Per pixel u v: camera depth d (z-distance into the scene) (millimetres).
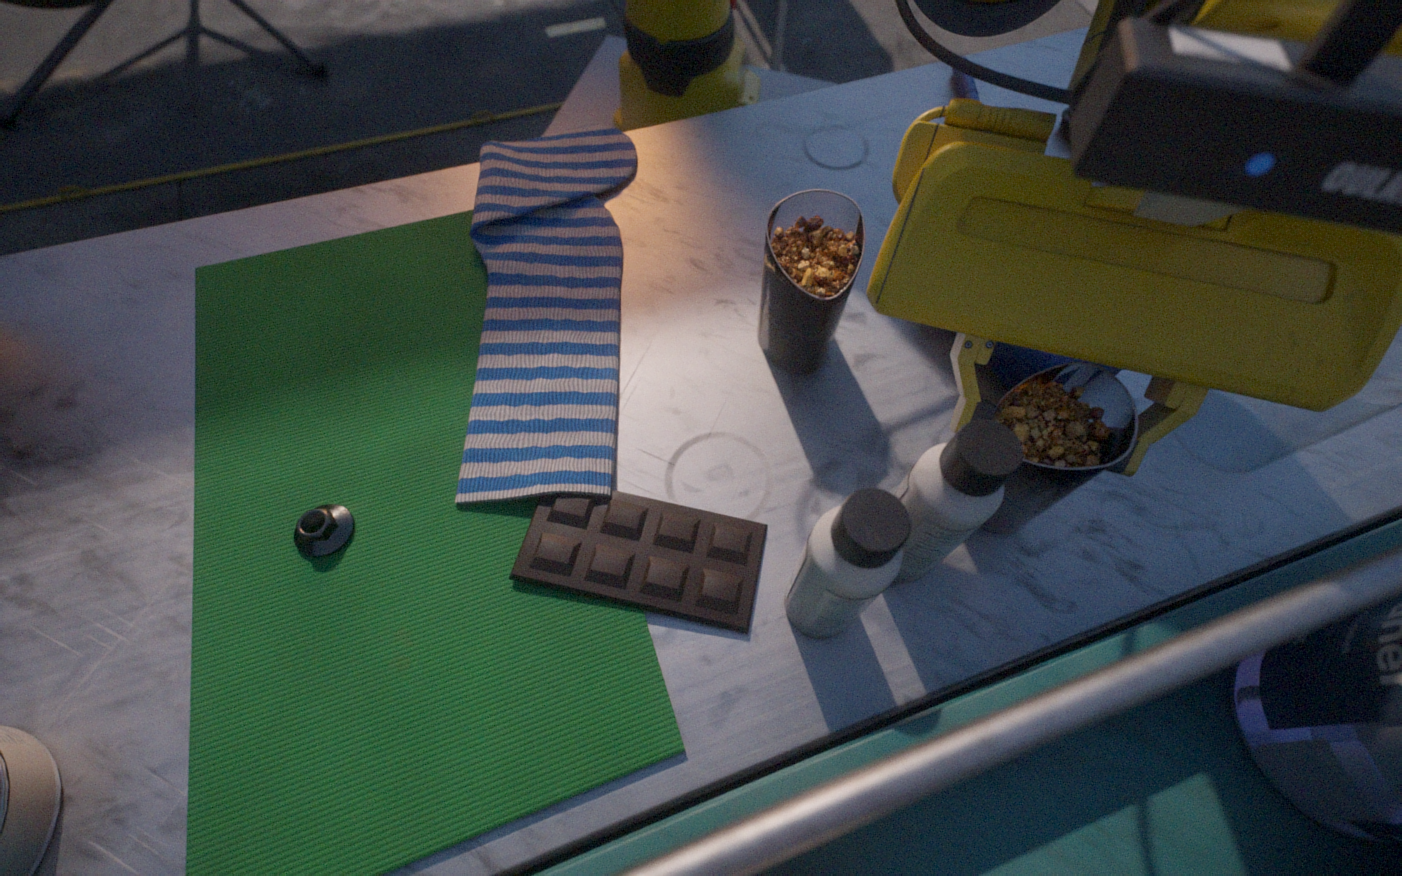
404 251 432
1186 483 364
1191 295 251
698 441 372
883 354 403
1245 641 149
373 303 410
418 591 324
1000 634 322
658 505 345
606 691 303
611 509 338
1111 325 260
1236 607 255
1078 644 696
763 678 310
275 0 2139
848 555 225
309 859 271
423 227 442
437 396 379
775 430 376
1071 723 141
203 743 291
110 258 428
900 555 242
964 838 250
